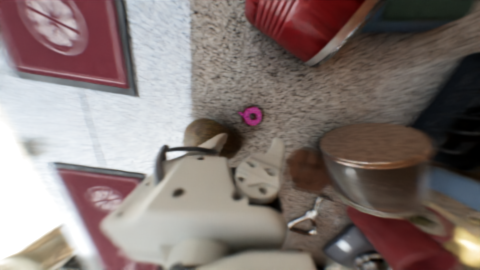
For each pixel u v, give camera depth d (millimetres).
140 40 175
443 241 167
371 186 131
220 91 194
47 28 171
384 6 131
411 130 135
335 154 151
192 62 181
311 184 245
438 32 157
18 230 1898
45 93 207
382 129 154
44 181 275
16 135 238
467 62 159
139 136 227
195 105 203
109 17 164
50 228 1845
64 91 205
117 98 205
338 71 177
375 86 182
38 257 1202
